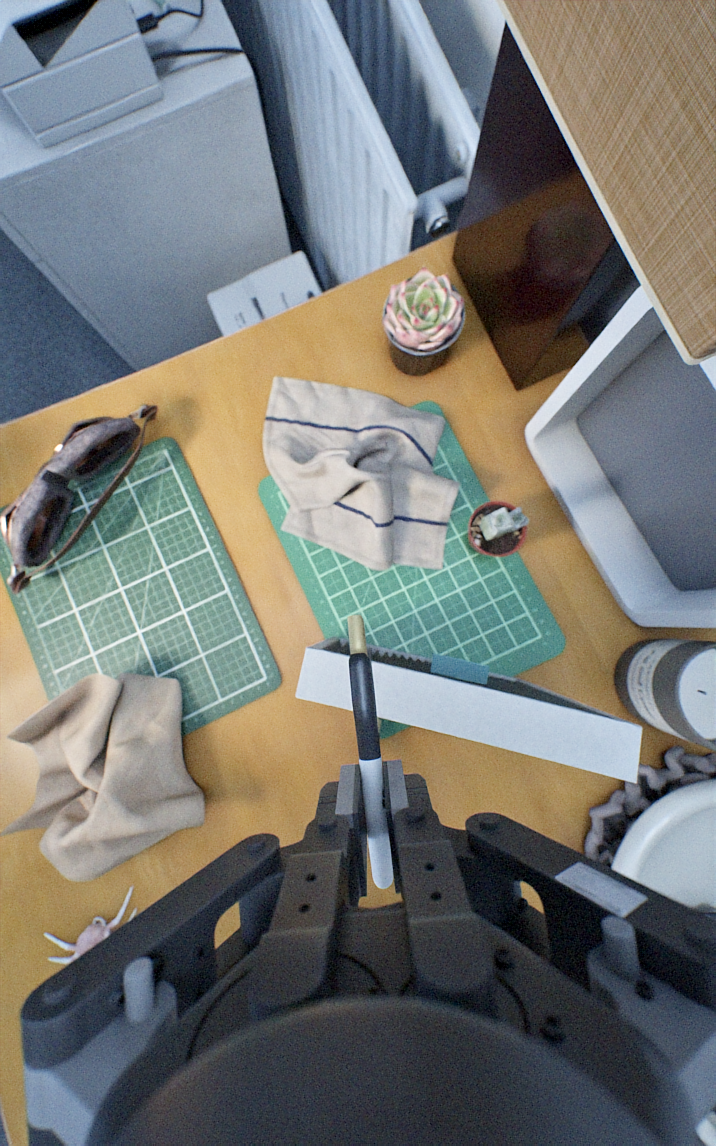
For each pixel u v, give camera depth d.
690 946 0.096
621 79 0.259
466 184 0.610
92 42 0.684
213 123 0.808
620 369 0.448
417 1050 0.054
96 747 0.489
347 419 0.582
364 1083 0.051
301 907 0.108
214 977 0.121
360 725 0.179
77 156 0.776
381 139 0.580
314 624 0.555
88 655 0.558
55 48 0.675
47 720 0.494
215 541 0.569
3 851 0.537
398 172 0.574
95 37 0.681
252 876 0.131
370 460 0.549
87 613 0.564
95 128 0.769
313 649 0.319
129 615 0.562
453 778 0.527
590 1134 0.052
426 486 0.533
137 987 0.103
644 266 0.284
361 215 0.726
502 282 0.516
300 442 0.578
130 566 0.569
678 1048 0.087
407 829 0.140
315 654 0.319
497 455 0.572
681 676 0.431
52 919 0.526
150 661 0.554
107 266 0.956
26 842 0.537
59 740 0.545
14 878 0.533
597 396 0.503
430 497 0.538
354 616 0.194
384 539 0.537
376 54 0.711
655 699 0.459
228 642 0.553
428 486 0.533
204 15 0.786
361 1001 0.060
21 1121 0.504
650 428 0.455
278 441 0.577
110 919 0.524
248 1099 0.052
